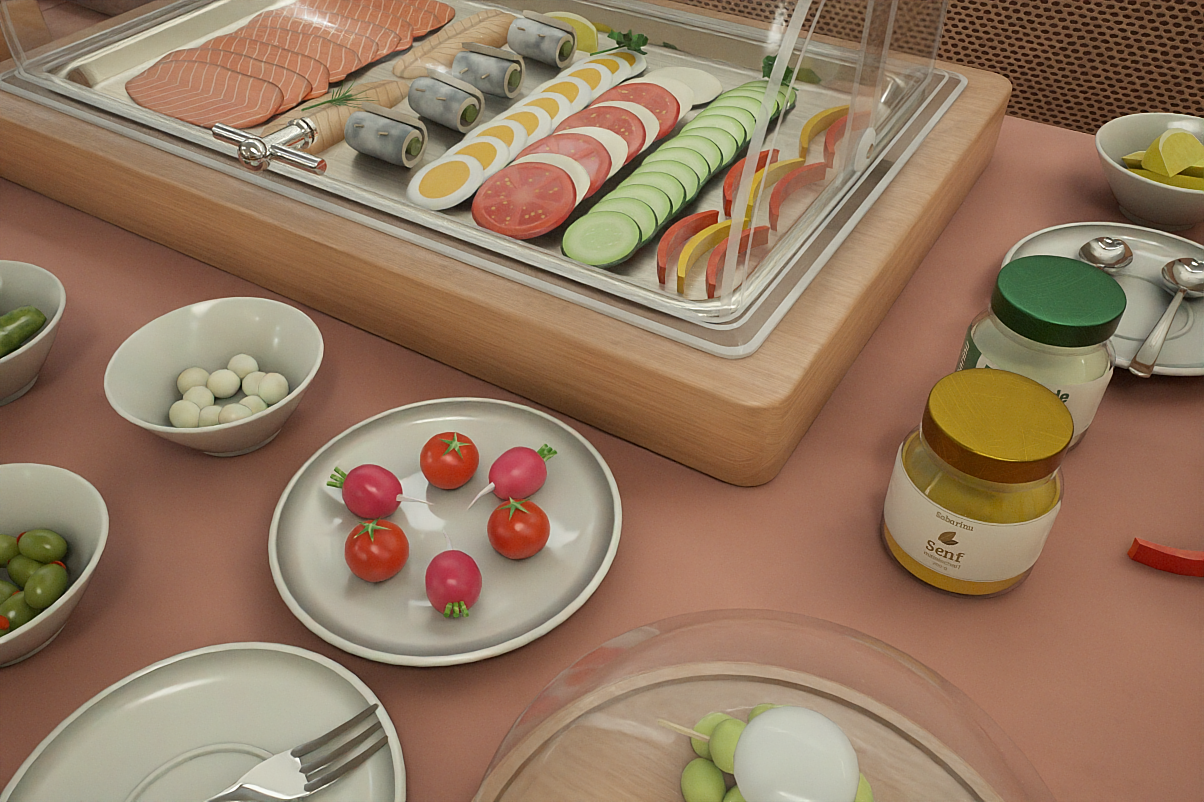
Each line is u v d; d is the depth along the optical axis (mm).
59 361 582
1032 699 422
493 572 460
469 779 396
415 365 579
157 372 532
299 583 447
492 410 527
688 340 499
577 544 468
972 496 440
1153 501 502
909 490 440
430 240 563
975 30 1137
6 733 413
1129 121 698
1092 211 695
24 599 431
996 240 670
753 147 452
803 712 266
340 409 552
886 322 607
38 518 462
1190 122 696
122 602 459
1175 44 1047
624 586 464
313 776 388
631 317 519
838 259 556
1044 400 431
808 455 525
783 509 498
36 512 462
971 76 719
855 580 466
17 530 463
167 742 399
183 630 448
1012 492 416
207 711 407
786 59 443
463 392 562
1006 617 451
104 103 667
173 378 539
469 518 484
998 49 1135
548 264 536
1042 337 477
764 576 468
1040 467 409
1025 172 733
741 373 486
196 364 548
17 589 441
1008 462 406
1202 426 540
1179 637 444
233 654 417
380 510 474
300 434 538
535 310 523
